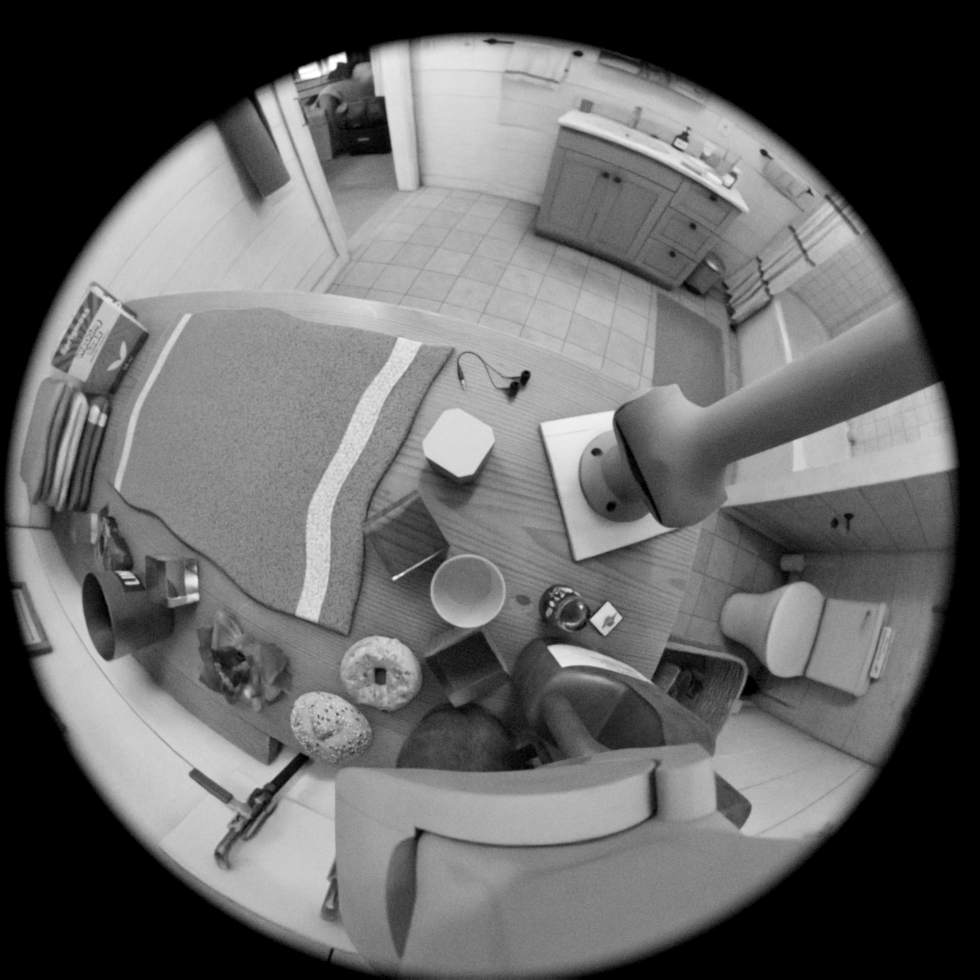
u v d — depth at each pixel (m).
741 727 0.870
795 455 0.898
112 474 0.307
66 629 0.177
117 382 0.317
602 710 0.213
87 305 0.142
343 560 0.325
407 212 1.375
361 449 0.337
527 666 0.288
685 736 0.148
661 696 0.204
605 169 0.772
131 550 0.308
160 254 0.365
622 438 0.280
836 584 0.930
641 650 0.340
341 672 0.297
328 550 0.327
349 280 1.311
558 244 1.395
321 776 0.340
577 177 0.879
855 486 0.526
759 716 1.001
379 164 1.439
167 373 0.331
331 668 0.320
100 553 0.263
